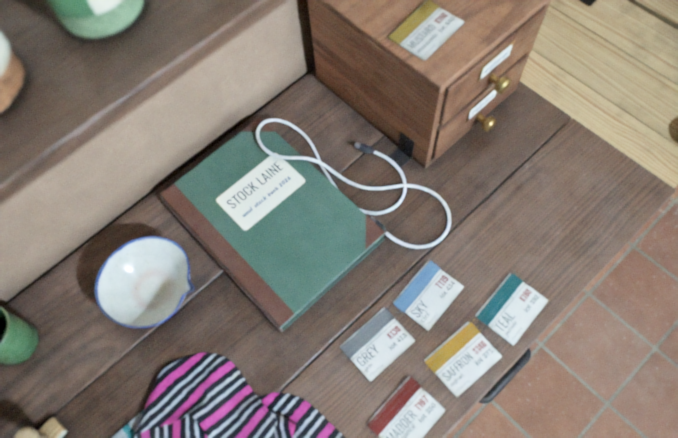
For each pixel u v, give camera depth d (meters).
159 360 0.811
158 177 0.932
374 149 0.940
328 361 0.794
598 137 0.923
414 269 0.845
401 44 0.754
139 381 0.799
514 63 0.874
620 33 1.213
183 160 0.949
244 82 0.922
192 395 0.776
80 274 0.877
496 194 0.890
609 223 0.857
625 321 1.579
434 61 0.742
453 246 0.857
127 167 0.861
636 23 1.222
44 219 0.810
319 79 1.001
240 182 0.897
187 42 0.510
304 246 0.842
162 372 0.792
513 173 0.907
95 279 0.872
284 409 0.768
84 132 0.482
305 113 0.981
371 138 0.950
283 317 0.797
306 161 0.906
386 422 0.747
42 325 0.845
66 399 0.795
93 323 0.841
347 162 0.933
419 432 0.744
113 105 0.486
